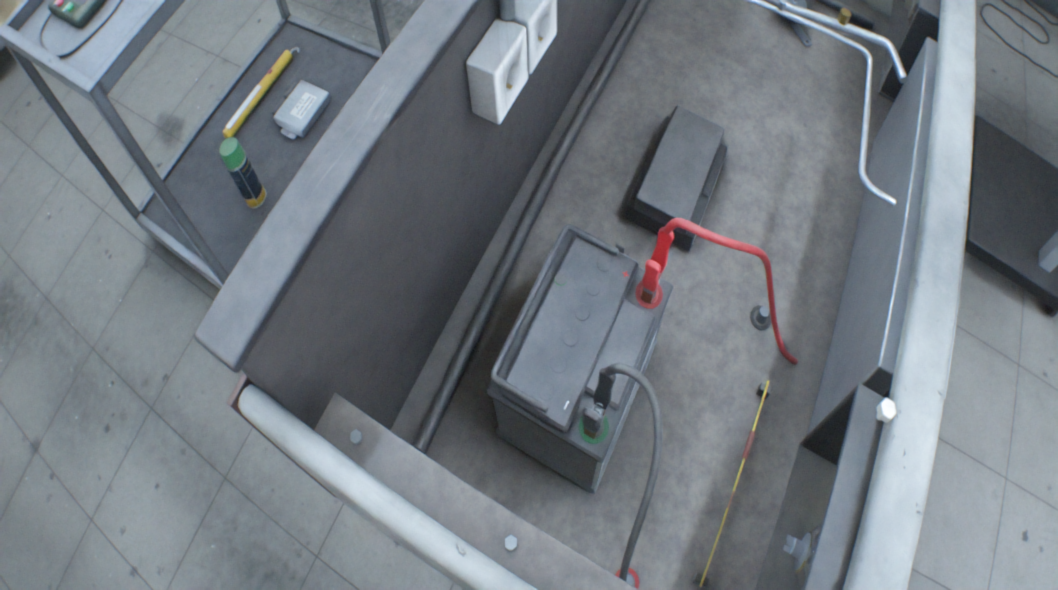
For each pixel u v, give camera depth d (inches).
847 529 24.30
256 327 20.71
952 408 60.05
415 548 22.28
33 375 62.92
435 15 26.45
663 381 38.78
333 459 22.80
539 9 31.07
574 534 35.22
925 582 53.09
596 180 44.79
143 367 63.35
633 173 45.01
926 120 34.01
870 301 33.10
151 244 69.85
